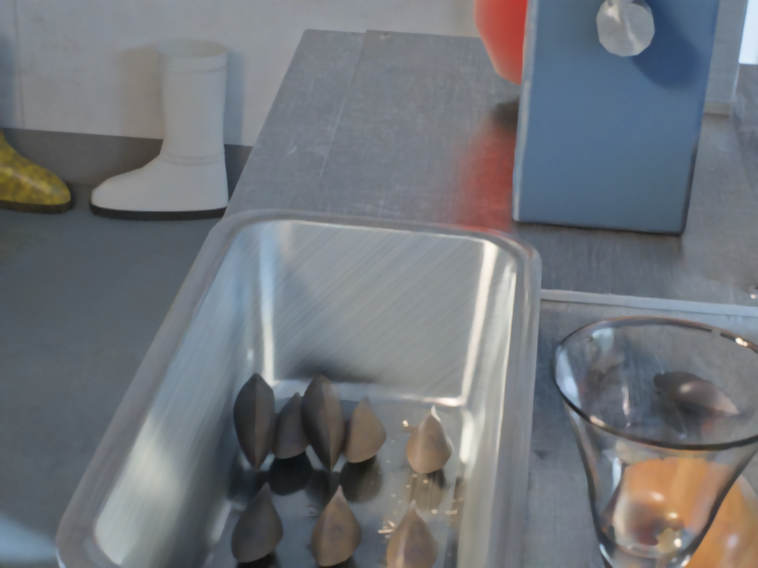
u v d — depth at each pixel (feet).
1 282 9.053
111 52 9.871
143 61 9.884
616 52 3.029
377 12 9.591
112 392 8.033
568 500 2.458
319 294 2.646
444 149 3.672
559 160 3.231
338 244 2.607
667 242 3.274
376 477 2.483
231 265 2.511
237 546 2.223
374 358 2.680
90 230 9.735
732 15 3.111
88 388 8.055
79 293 8.981
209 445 2.360
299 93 4.032
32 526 6.971
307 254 2.620
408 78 4.101
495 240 2.566
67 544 1.781
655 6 3.049
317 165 3.613
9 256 9.358
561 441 2.611
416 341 2.658
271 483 2.453
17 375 8.132
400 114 3.862
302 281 2.640
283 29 9.698
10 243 9.516
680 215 3.269
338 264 2.621
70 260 9.351
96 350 8.409
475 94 4.018
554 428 2.646
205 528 2.312
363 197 3.402
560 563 2.311
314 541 2.245
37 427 7.700
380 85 4.042
